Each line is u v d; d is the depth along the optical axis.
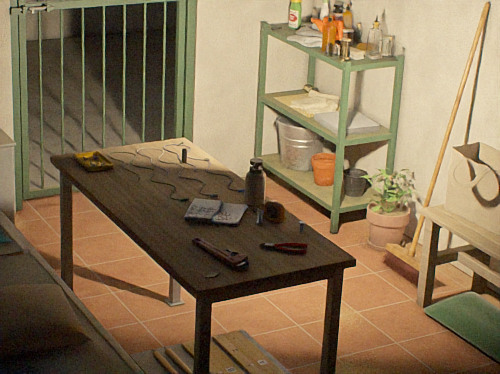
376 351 4.895
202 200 4.315
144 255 5.650
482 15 5.211
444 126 5.617
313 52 5.894
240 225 4.163
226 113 6.461
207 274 3.780
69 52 8.898
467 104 5.444
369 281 5.502
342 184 6.244
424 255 5.203
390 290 5.425
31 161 6.744
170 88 8.170
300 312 5.184
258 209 4.276
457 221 5.074
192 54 6.249
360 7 6.085
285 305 5.239
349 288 5.425
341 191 6.151
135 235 4.050
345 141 5.812
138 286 5.344
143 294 5.273
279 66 6.521
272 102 6.328
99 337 4.253
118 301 5.200
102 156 4.694
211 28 6.229
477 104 5.382
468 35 5.368
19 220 5.963
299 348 4.888
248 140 6.594
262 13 6.349
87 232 5.866
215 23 6.230
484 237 4.930
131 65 8.652
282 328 5.041
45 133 7.195
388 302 5.312
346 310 5.222
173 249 3.951
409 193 5.735
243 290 3.806
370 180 5.778
